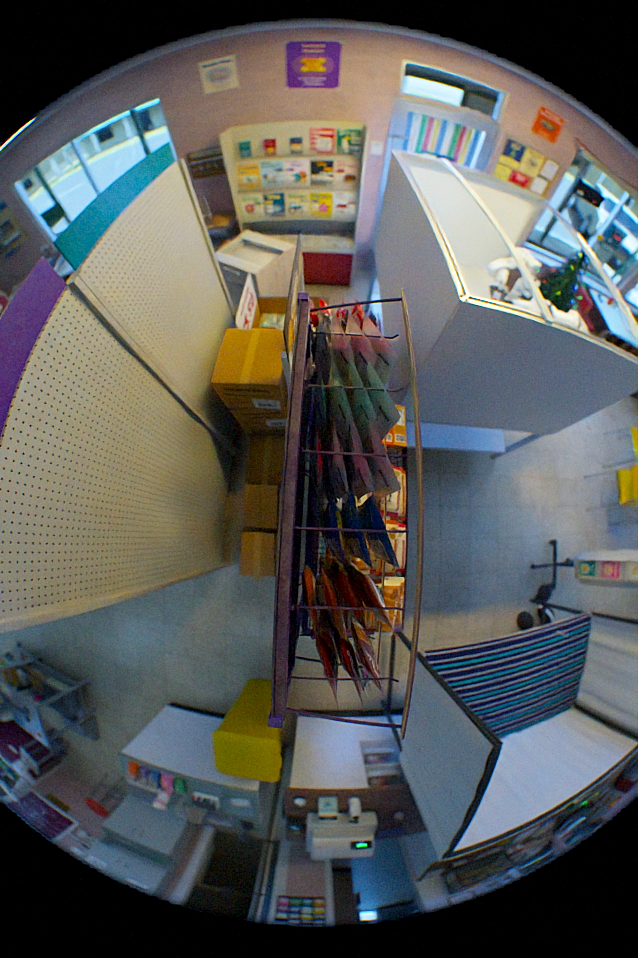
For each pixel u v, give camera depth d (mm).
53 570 562
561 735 916
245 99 889
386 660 1992
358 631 544
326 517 578
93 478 756
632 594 1978
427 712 978
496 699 1241
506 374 1026
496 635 2005
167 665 1962
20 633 1912
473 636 2014
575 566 1709
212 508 1884
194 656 1992
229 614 2085
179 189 838
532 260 1300
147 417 1057
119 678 1900
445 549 2194
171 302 1090
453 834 387
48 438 557
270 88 799
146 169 579
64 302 512
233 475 2342
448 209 1456
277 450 2191
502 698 1240
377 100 900
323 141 1346
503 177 1348
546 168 1021
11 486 437
